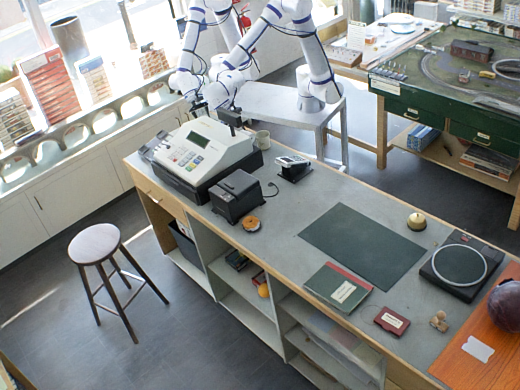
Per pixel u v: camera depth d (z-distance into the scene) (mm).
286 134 4239
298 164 2145
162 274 3071
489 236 2913
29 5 3320
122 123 3557
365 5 5804
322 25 5731
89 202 3542
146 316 2805
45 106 3519
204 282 2824
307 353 2065
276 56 5330
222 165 2131
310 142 4079
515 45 3254
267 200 2094
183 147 2246
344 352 1762
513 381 1256
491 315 1362
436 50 3317
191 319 2744
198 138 2239
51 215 3347
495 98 2678
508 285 1356
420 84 2930
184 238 2732
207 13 4440
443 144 3453
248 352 2512
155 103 3749
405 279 1632
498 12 4610
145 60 3983
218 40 4669
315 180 2159
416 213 1797
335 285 1637
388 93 3086
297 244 1850
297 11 2375
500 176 3031
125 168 3658
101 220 3624
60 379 2503
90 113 3396
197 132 2264
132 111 3698
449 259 1607
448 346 1390
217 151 2134
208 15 4458
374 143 3932
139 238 3390
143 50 3989
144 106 3734
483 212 3094
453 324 1453
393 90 3037
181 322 2736
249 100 3311
